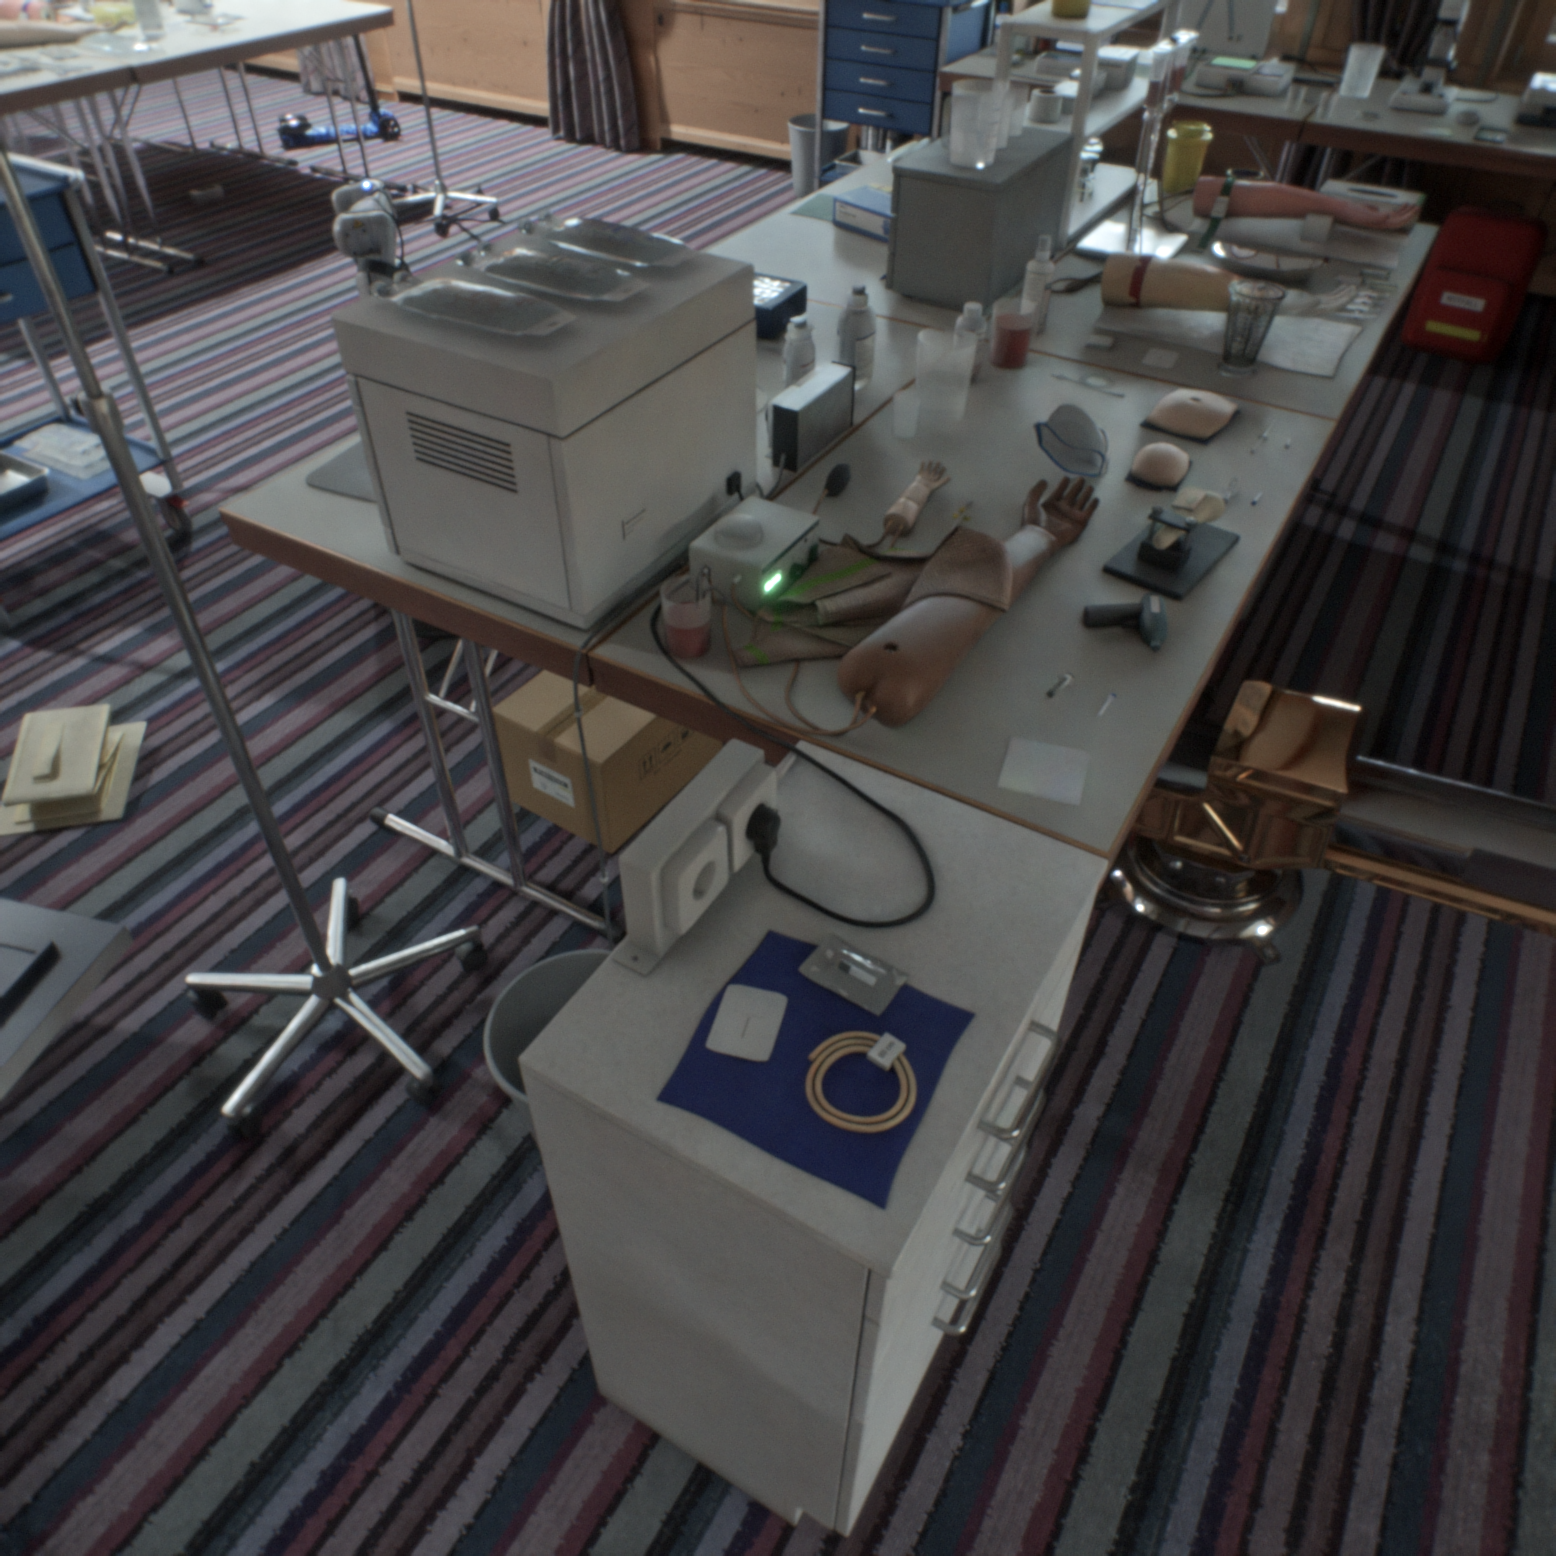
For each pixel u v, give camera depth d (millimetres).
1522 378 4085
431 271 1646
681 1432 1501
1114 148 4978
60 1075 1958
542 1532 1474
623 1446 1548
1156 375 2314
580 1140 1097
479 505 1599
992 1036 1084
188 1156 1851
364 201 2143
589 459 1505
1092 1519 1491
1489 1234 1776
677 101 5881
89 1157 1848
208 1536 1468
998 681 1578
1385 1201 1814
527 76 6241
